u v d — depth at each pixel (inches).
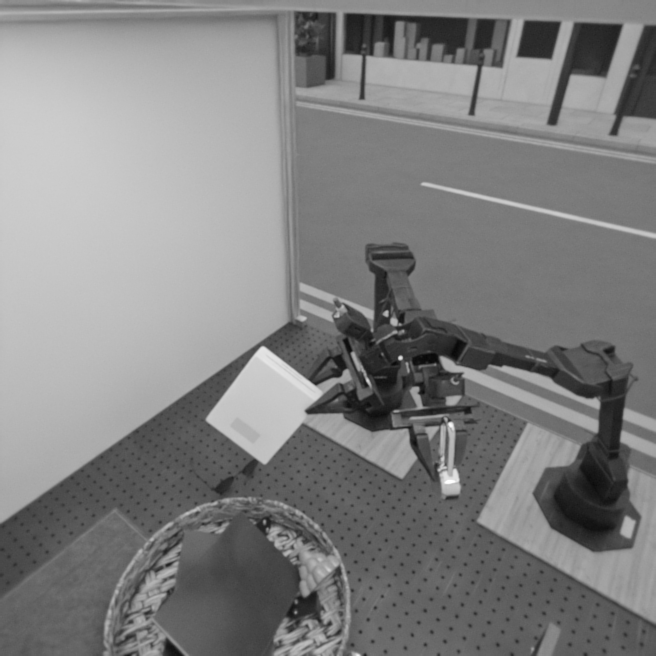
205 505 37.48
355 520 39.96
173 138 39.39
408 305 35.68
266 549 33.33
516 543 37.94
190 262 45.74
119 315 41.28
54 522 39.18
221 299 51.21
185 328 48.36
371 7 11.83
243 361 56.63
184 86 38.51
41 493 41.28
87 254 36.86
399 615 33.70
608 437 34.64
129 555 36.82
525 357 29.39
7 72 28.55
